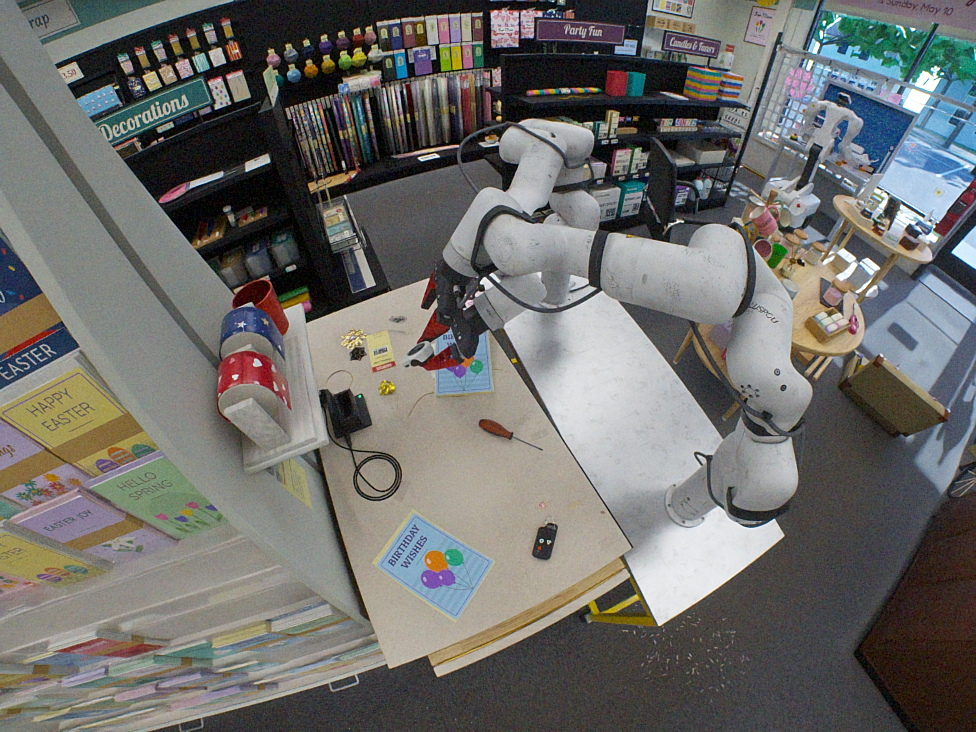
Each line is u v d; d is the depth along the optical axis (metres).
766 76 2.155
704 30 3.891
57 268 0.180
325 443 0.453
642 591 0.665
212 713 0.663
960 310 2.301
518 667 1.120
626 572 0.596
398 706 1.020
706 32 3.926
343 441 0.760
